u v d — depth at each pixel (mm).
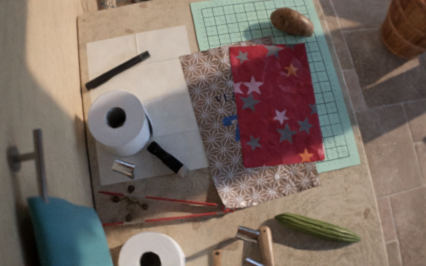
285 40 934
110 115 814
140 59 903
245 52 922
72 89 826
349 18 1972
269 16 949
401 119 1845
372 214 842
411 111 1857
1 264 368
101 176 853
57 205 455
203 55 920
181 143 873
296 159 864
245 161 861
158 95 898
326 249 824
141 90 901
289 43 933
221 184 848
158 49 925
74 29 919
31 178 511
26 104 535
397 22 1700
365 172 865
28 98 547
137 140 795
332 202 848
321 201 848
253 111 888
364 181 860
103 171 856
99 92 898
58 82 722
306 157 865
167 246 728
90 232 522
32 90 569
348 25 1962
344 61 1911
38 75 607
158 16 947
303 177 857
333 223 837
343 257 820
